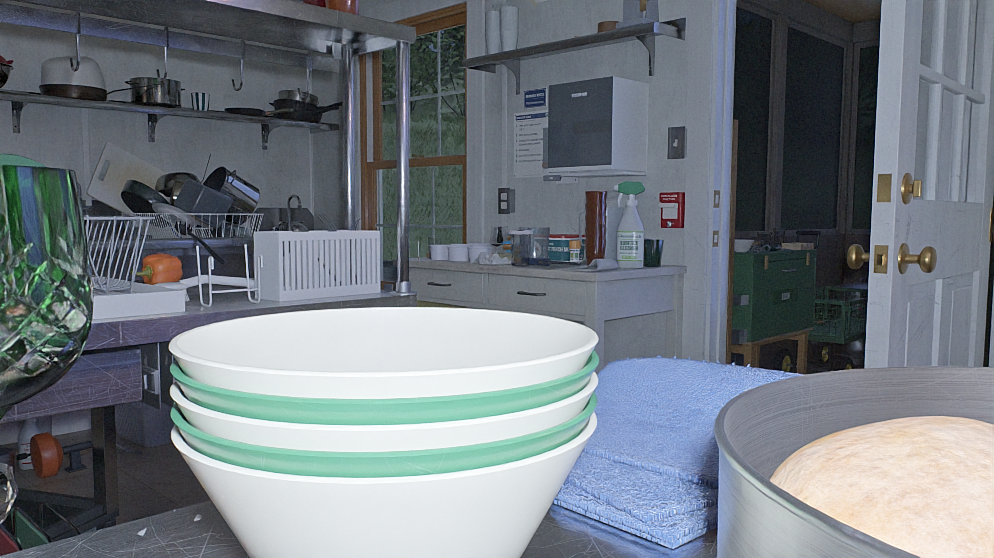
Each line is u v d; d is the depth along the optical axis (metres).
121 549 0.300
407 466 0.217
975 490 0.166
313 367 0.334
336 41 1.710
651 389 0.456
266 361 0.319
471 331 0.349
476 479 0.223
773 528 0.171
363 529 0.224
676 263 2.889
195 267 3.455
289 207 4.386
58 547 0.302
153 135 3.916
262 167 4.353
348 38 1.680
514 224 3.455
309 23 1.548
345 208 1.739
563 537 0.313
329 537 0.227
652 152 2.933
